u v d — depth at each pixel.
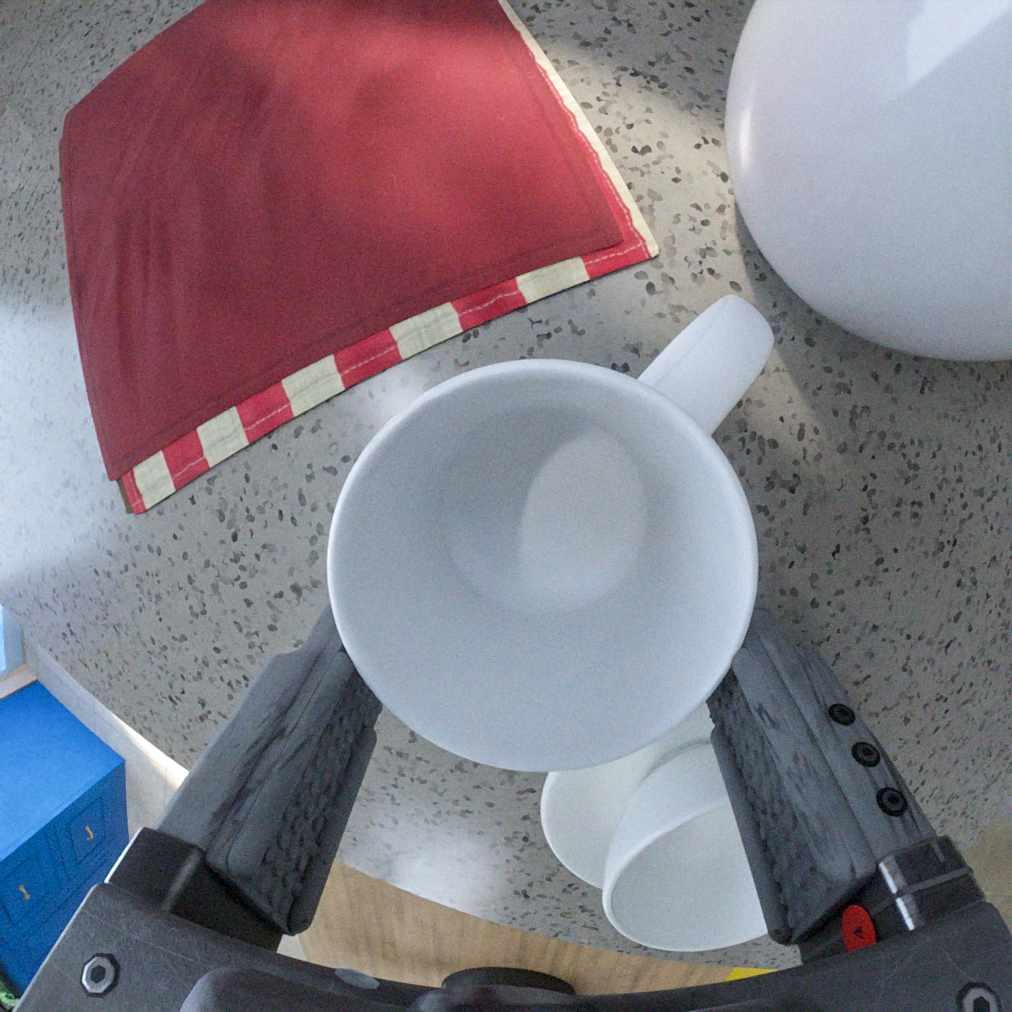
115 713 0.214
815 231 0.091
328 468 0.178
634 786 0.181
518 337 0.165
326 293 0.164
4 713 1.072
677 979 0.364
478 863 0.204
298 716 0.069
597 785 0.180
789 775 0.053
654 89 0.143
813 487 0.163
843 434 0.159
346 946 0.390
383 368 0.168
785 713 0.063
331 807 0.074
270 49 0.146
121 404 0.178
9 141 0.162
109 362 0.176
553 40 0.142
